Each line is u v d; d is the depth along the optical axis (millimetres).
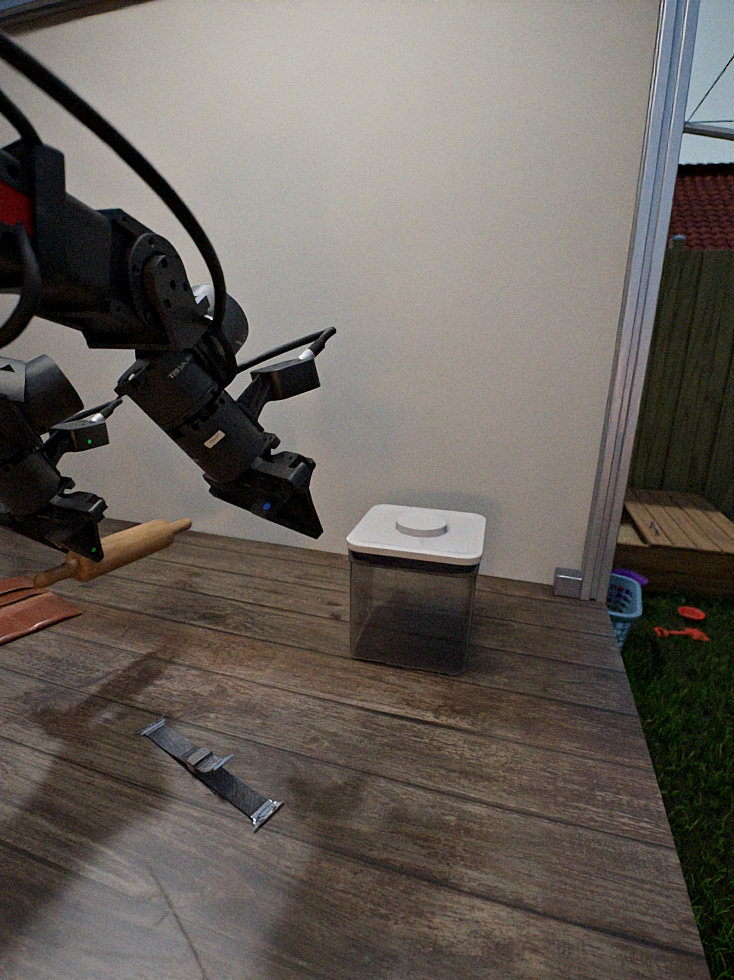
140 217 882
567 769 466
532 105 669
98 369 996
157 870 363
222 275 278
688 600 2390
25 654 611
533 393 769
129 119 840
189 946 315
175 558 902
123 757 464
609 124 649
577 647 664
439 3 667
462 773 460
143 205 875
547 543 824
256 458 397
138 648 633
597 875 368
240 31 751
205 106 797
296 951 315
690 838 1190
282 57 744
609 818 416
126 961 305
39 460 483
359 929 330
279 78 753
